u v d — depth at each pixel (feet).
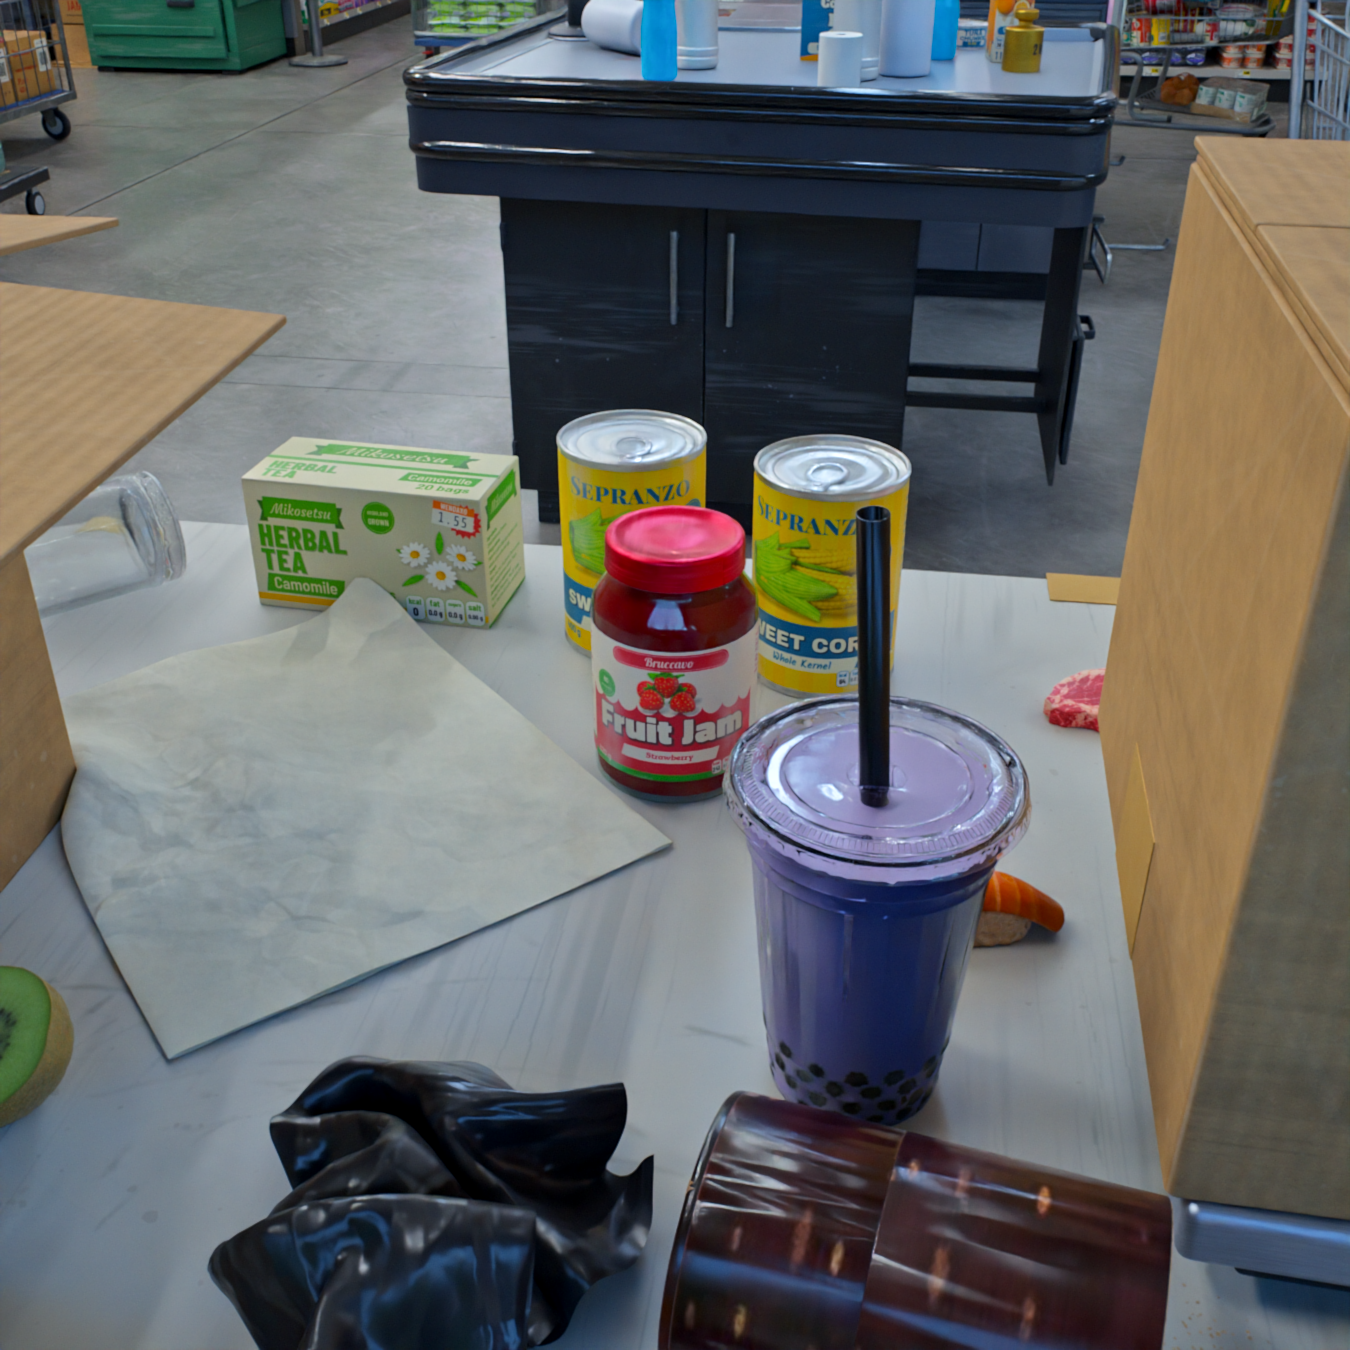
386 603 2.583
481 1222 1.282
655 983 1.805
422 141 7.762
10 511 1.240
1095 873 1.993
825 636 2.319
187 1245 1.475
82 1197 1.525
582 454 2.357
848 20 7.889
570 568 2.450
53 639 2.552
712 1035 1.729
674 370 8.926
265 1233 1.289
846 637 2.322
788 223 8.392
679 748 2.073
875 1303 1.157
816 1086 1.579
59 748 2.078
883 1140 1.264
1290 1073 1.268
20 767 1.979
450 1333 1.256
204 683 2.378
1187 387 1.604
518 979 1.811
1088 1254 1.155
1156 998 1.480
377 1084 1.517
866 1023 1.499
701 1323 1.191
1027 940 1.875
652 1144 1.587
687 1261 1.198
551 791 2.147
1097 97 6.972
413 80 7.613
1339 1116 1.282
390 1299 1.248
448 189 7.868
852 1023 1.502
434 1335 1.254
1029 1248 1.162
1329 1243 1.335
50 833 2.068
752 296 8.630
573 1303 1.346
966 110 7.057
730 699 2.067
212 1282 1.437
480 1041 1.720
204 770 2.180
